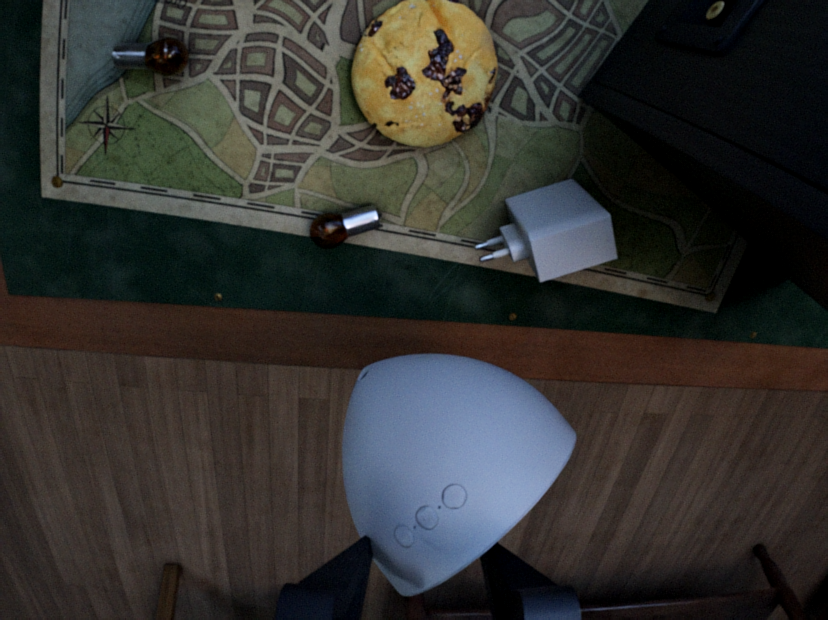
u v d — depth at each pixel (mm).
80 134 342
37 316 409
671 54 269
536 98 348
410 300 417
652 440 1342
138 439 1262
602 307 428
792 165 170
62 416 1221
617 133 361
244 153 357
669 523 1510
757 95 199
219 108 341
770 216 198
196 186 366
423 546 231
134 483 1331
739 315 438
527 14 322
